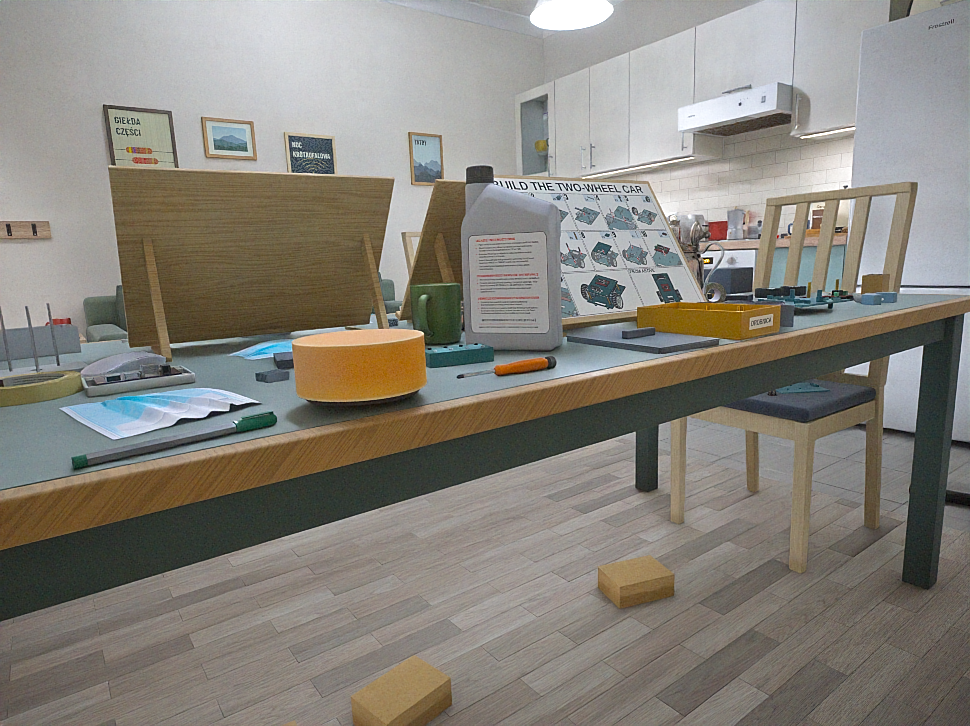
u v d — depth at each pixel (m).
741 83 3.396
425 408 0.555
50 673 1.358
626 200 1.248
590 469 2.502
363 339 0.555
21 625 1.551
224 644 1.436
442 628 1.462
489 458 0.657
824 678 1.239
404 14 4.284
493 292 0.870
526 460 0.689
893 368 2.693
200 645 1.436
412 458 0.598
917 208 2.536
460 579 1.683
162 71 3.464
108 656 1.410
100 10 3.261
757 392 0.966
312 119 3.996
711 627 1.422
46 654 1.427
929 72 2.439
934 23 2.403
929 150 2.475
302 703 1.231
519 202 0.834
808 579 1.609
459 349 0.782
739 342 0.866
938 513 1.507
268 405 0.595
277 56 3.820
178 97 3.527
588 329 1.091
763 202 3.719
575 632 1.425
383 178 1.069
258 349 0.950
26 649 1.450
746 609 1.487
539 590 1.611
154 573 0.472
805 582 1.595
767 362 0.973
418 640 1.420
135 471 0.413
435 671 1.220
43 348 1.036
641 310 1.015
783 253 3.092
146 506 0.418
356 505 0.568
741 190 3.822
